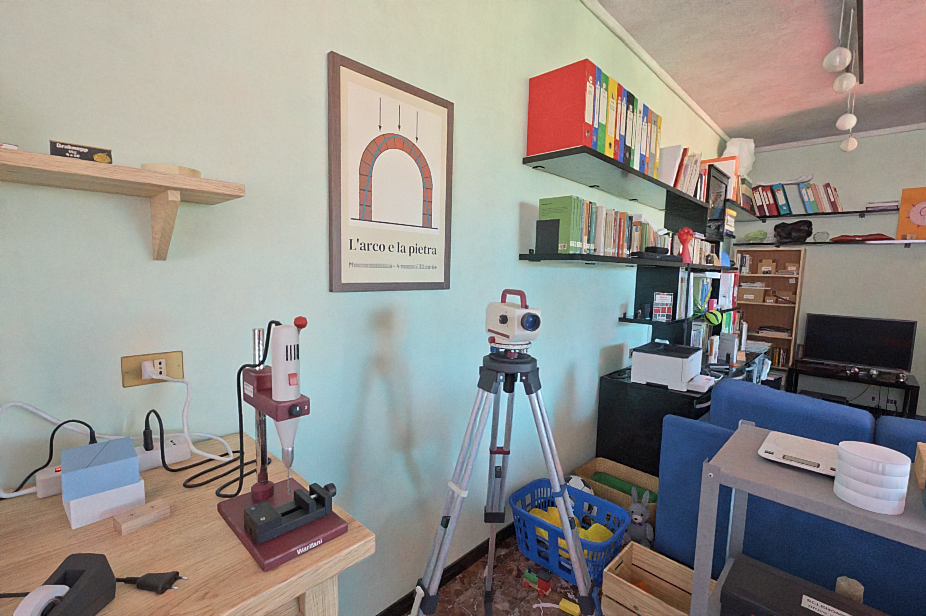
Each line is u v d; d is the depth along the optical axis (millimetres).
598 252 2013
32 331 837
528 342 1181
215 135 1036
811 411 1593
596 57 2334
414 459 1615
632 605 1550
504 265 1909
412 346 1557
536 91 1876
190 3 976
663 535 1938
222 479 877
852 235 4139
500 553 2002
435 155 1529
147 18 922
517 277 1988
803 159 4470
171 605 552
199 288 1041
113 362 933
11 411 826
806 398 1684
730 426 1784
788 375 4195
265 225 1141
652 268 2928
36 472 809
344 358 1354
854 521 779
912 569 1385
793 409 1626
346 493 1406
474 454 1130
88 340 900
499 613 1652
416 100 1445
